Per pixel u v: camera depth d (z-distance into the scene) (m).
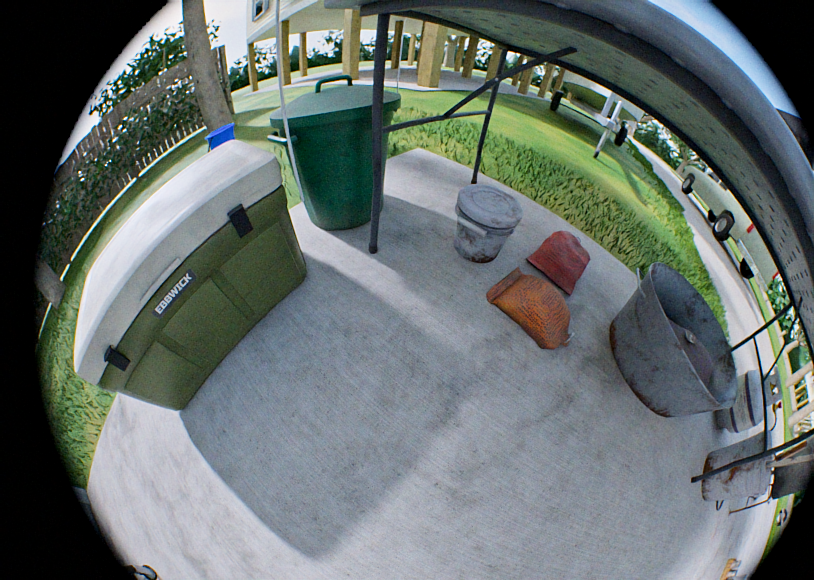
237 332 0.472
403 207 0.879
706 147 0.242
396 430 0.483
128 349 0.163
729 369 0.420
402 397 0.525
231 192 0.281
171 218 0.208
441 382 0.557
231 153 0.341
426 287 0.693
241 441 0.385
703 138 0.208
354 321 0.605
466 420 0.516
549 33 0.204
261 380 0.477
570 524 0.382
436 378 0.560
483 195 0.665
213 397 0.415
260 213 0.368
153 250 0.180
